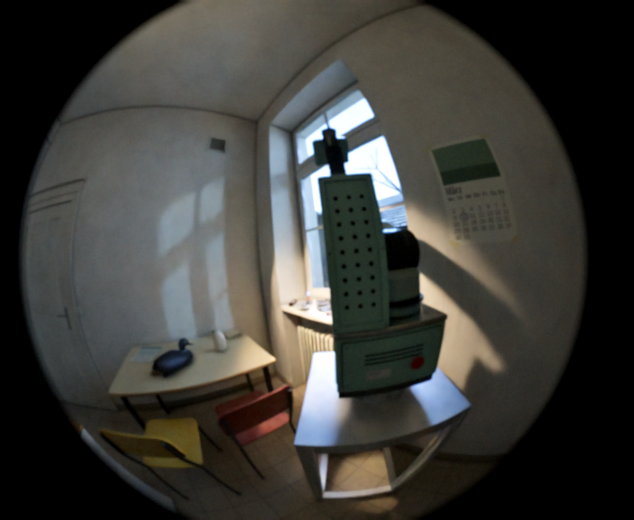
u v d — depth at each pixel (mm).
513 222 226
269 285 1540
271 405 513
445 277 471
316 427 238
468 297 392
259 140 1633
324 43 570
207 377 645
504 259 272
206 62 561
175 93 768
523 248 198
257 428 543
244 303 1528
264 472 390
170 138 1020
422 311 296
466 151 320
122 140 629
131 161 774
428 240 521
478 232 354
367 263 275
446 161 402
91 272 554
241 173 1582
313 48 640
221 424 350
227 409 662
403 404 246
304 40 537
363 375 271
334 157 285
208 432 663
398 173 819
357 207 278
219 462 394
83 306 440
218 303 1361
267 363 850
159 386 451
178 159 1119
